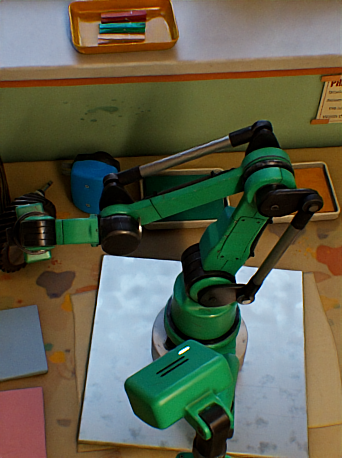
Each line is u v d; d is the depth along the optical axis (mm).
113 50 1534
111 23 1565
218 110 1679
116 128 1688
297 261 1606
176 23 1559
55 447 1385
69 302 1536
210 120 1696
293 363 1474
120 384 1439
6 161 1725
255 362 1472
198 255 1299
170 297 1419
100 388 1434
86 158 1598
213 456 957
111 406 1416
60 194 1673
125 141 1716
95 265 1583
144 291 1543
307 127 1738
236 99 1662
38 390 1428
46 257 1303
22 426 1392
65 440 1392
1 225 1472
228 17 1612
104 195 1220
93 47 1520
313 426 1422
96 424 1398
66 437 1395
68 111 1643
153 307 1525
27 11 1598
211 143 1185
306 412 1425
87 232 1203
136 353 1472
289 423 1412
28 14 1594
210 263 1266
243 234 1230
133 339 1487
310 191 1136
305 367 1472
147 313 1518
